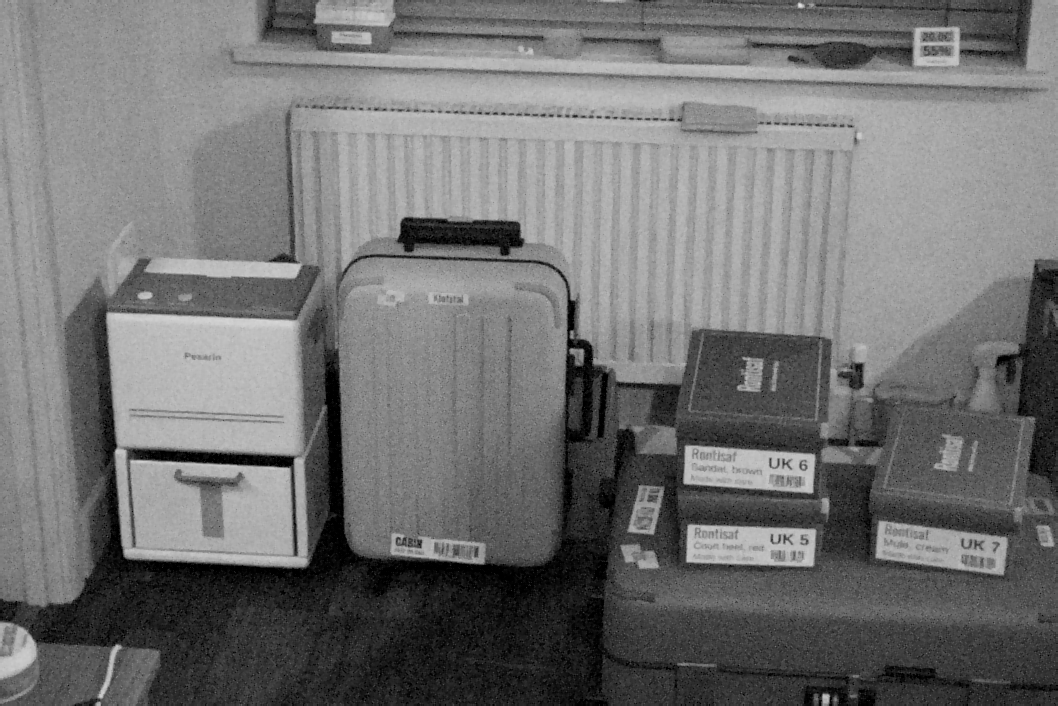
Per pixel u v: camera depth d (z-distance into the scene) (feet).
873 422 13.344
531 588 11.729
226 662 11.034
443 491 11.241
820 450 9.916
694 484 10.079
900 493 10.091
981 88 12.489
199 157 13.107
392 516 11.334
